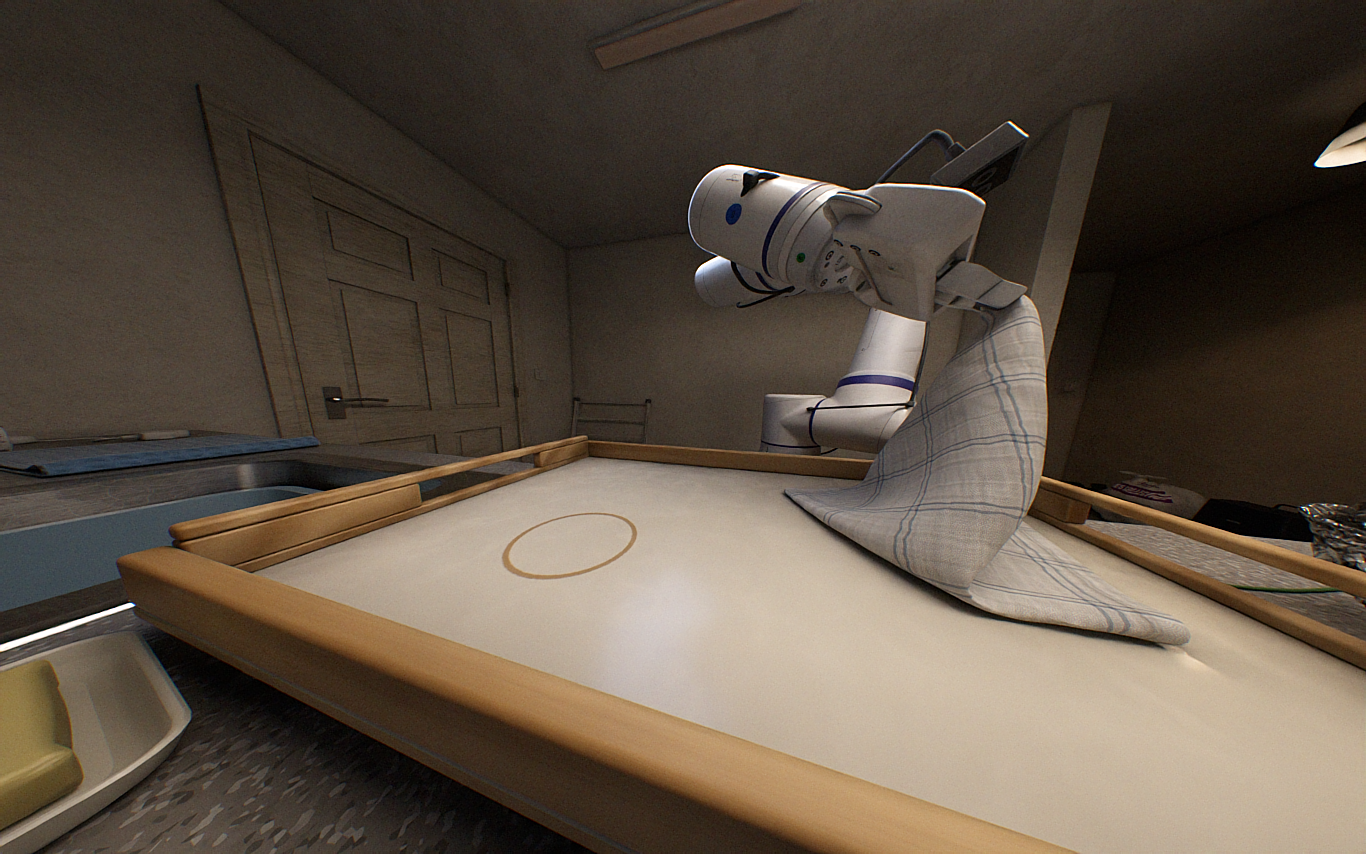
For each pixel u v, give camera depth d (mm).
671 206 1486
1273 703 90
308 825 75
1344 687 95
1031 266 1065
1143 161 1157
